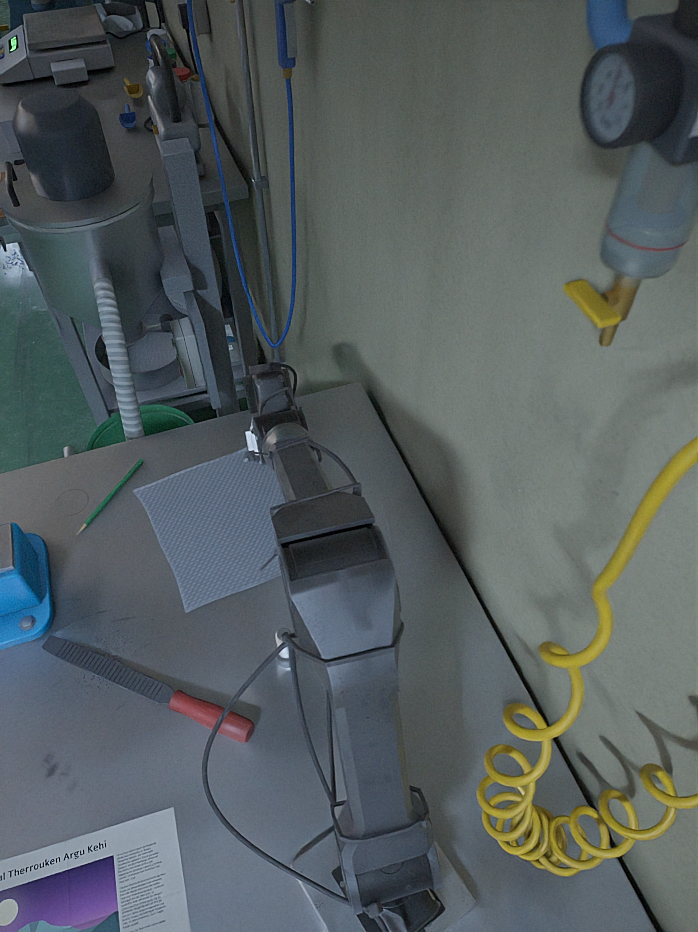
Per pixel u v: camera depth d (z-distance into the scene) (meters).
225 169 1.735
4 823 0.756
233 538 0.996
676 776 0.603
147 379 2.174
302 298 1.531
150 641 0.895
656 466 0.517
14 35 2.186
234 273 1.893
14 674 0.866
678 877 0.645
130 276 1.350
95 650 0.887
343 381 1.377
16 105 1.991
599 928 0.691
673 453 0.495
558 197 0.543
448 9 0.621
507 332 0.681
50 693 0.851
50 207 1.236
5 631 0.887
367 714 0.511
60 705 0.841
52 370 2.548
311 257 1.353
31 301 2.816
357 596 0.505
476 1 0.576
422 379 0.945
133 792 0.777
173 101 1.583
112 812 0.763
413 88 0.732
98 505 1.036
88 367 1.953
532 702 0.842
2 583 0.851
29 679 0.862
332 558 0.515
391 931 0.616
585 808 0.667
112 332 1.203
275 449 0.699
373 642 0.503
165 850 0.738
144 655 0.882
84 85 2.077
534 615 0.801
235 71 1.560
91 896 0.711
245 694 0.849
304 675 0.865
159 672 0.868
